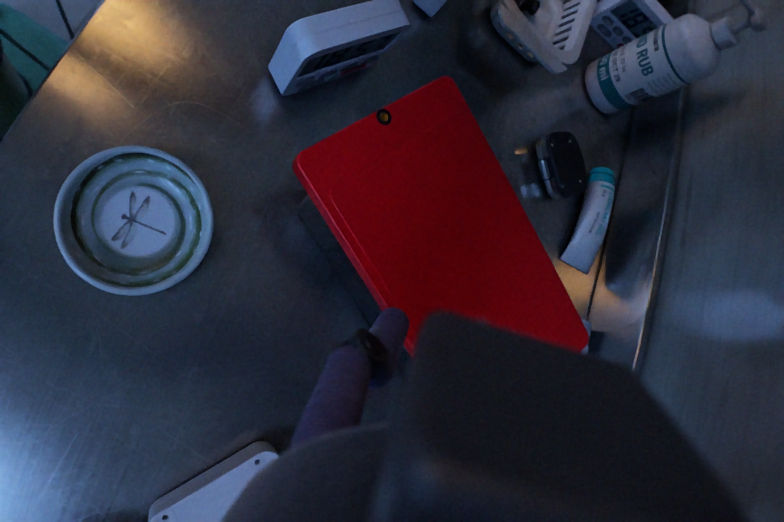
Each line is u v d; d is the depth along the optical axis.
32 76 0.787
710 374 0.339
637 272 0.434
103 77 0.276
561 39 0.459
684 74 0.408
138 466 0.266
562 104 0.479
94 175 0.257
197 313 0.292
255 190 0.318
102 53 0.277
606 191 0.452
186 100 0.301
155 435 0.272
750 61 0.426
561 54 0.420
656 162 0.473
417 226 0.274
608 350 0.422
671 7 0.555
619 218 0.486
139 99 0.286
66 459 0.247
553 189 0.437
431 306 0.273
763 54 0.412
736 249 0.366
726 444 0.303
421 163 0.279
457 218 0.288
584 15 0.447
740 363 0.322
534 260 0.316
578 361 0.055
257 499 0.064
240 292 0.306
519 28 0.397
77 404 0.254
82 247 0.253
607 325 0.437
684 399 0.349
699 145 0.448
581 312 0.461
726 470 0.293
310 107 0.343
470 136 0.300
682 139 0.472
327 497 0.057
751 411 0.298
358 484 0.058
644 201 0.465
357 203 0.256
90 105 0.272
